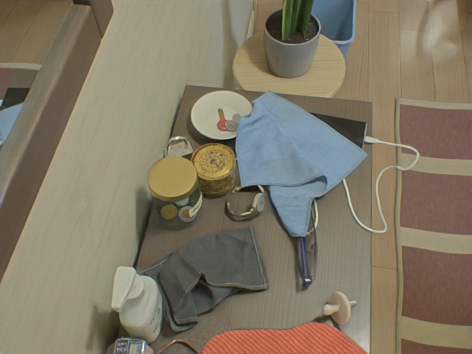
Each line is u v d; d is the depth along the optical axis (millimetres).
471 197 1714
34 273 469
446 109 1920
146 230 794
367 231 779
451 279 1559
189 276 705
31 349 481
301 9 1272
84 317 609
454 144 1835
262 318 712
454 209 1691
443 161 1796
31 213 451
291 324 706
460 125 1878
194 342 697
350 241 771
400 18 2215
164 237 785
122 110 660
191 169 732
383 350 1456
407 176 1764
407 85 2002
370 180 829
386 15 2228
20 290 447
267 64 1434
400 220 1672
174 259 737
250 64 1454
